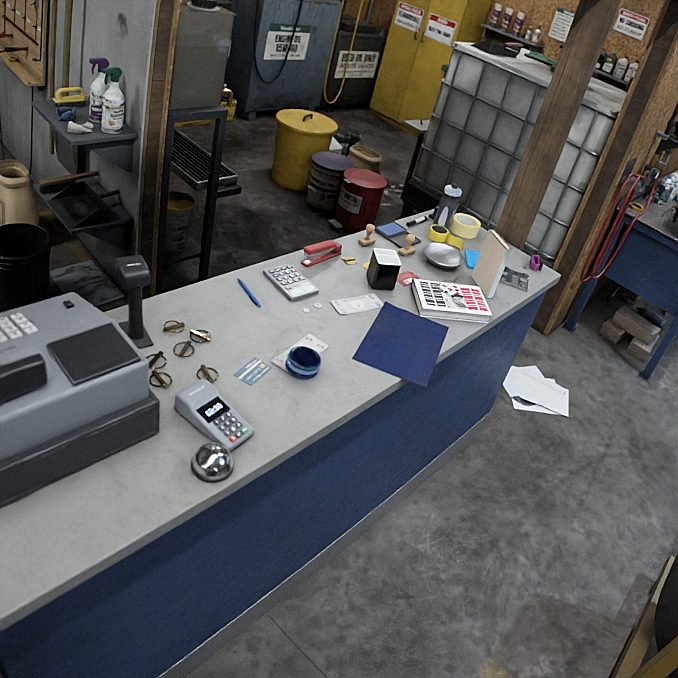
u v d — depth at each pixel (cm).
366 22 674.7
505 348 226.1
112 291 276.5
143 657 119.1
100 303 266.4
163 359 128.7
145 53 218.5
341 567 190.8
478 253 219.1
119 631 105.2
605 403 315.7
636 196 358.8
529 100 335.5
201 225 356.4
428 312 175.3
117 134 228.7
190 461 107.7
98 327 103.7
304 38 534.3
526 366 326.4
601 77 537.0
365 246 201.6
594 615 197.8
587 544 227.2
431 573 198.3
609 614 199.5
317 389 135.9
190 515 100.2
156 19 212.3
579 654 182.5
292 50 530.5
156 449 107.4
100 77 226.2
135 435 105.2
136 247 259.6
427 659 169.3
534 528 228.4
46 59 286.6
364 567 193.4
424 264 202.4
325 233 392.8
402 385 150.6
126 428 102.2
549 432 283.0
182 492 101.1
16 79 324.5
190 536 109.6
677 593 159.3
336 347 151.2
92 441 96.4
